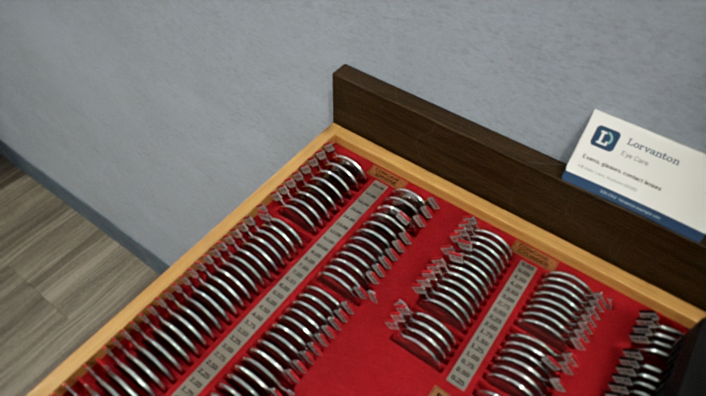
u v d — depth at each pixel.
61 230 1.387
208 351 0.350
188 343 0.343
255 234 0.406
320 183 0.430
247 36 0.515
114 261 1.328
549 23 0.326
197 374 0.340
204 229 0.925
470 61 0.378
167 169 0.855
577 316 0.354
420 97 0.429
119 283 1.288
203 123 0.682
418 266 0.394
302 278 0.386
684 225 0.337
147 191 0.982
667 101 0.313
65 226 1.396
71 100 0.925
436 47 0.389
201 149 0.733
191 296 0.379
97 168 1.082
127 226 1.222
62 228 1.392
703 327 0.309
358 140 0.464
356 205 0.430
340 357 0.348
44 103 1.027
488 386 0.338
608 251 0.383
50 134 1.134
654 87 0.312
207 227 0.909
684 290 0.364
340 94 0.454
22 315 1.232
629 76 0.317
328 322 0.351
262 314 0.367
